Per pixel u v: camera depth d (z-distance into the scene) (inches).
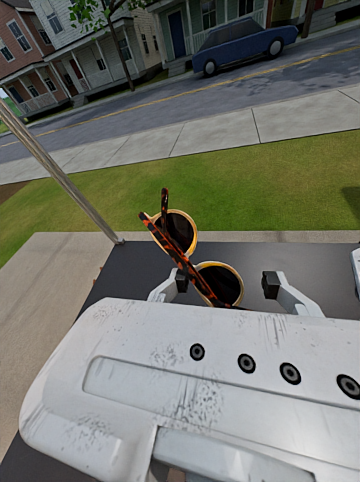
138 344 3.60
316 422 2.33
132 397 2.91
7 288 69.09
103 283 18.96
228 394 2.75
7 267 78.43
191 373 3.00
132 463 2.13
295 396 2.55
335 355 2.88
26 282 68.59
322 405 2.46
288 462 2.03
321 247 15.46
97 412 2.62
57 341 49.05
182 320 3.91
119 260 20.63
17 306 61.48
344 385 2.53
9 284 70.38
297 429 2.31
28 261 77.39
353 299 12.33
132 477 2.07
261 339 3.29
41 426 2.44
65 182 15.10
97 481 9.70
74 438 2.25
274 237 53.66
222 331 3.55
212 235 60.45
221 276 6.13
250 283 14.95
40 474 10.44
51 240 83.83
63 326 51.70
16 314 59.20
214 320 3.79
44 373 3.17
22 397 41.76
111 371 3.32
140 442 2.30
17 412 39.92
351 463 2.00
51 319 54.37
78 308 54.55
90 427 2.32
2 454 35.54
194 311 4.08
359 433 2.19
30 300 61.80
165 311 4.20
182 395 2.83
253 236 55.87
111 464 2.00
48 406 2.68
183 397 2.80
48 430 2.38
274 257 15.96
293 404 2.52
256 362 2.98
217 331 3.56
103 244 72.02
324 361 2.83
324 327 3.28
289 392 2.58
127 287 17.84
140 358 3.35
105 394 3.01
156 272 18.16
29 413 2.62
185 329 3.72
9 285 69.98
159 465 2.84
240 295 5.84
